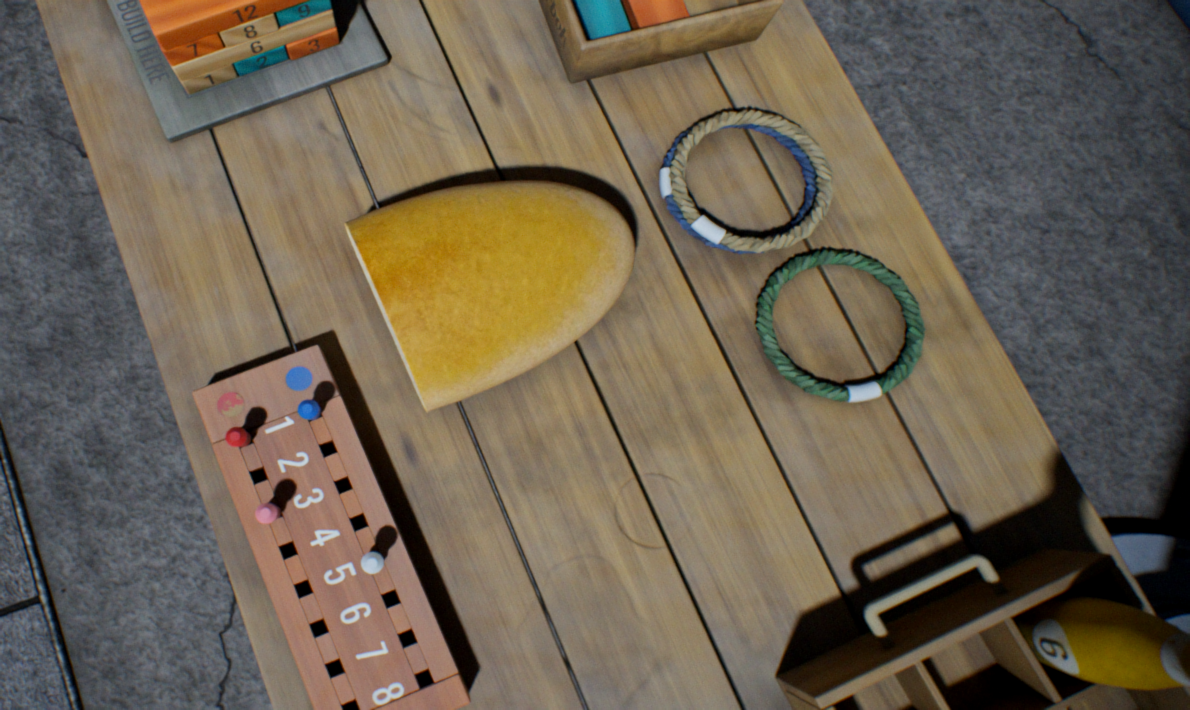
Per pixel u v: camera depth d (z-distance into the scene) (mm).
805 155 877
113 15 909
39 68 1717
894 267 864
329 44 894
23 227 1635
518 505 804
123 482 1523
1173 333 1609
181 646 1459
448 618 780
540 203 773
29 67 1718
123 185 877
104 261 1621
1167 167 1689
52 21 921
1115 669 647
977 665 766
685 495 808
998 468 817
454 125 896
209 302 848
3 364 1571
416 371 733
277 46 864
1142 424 1567
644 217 874
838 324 849
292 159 885
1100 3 1775
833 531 801
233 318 844
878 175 888
